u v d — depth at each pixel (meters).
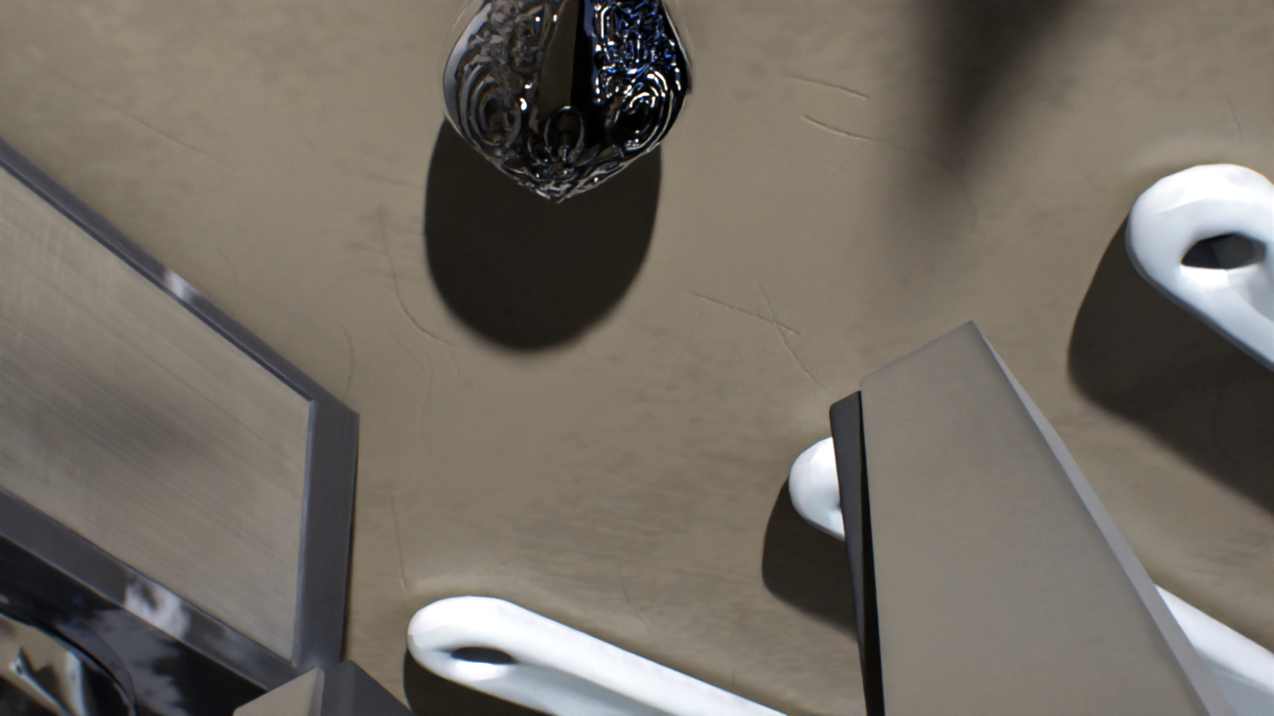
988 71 0.212
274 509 0.237
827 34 0.206
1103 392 0.265
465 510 0.282
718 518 0.287
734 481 0.278
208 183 0.221
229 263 0.233
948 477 0.086
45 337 0.209
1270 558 0.307
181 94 0.209
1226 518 0.295
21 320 0.206
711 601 0.307
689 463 0.274
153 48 0.203
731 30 0.205
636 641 0.318
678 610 0.309
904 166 0.224
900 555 0.084
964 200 0.230
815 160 0.223
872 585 0.086
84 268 0.218
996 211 0.232
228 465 0.232
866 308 0.246
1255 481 0.287
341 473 0.251
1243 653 0.318
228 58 0.205
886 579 0.083
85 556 0.205
